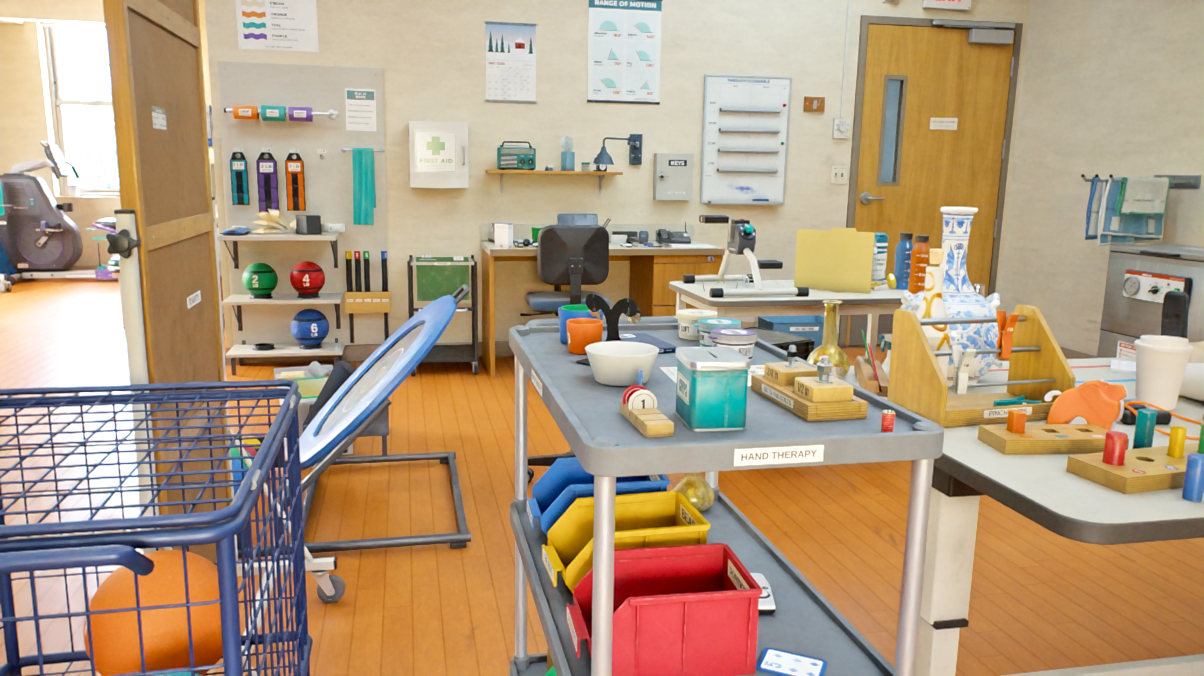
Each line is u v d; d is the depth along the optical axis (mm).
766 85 5711
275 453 1179
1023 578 2675
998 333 1639
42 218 8737
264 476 1088
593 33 5440
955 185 6129
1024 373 1699
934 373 1536
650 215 5730
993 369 2008
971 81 6009
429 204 5431
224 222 5207
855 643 1311
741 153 5761
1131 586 2637
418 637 2281
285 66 5104
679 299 3576
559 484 1743
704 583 1353
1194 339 4184
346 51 5173
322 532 2925
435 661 2172
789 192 5897
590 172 5398
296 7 5074
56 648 2211
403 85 5272
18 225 8706
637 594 1337
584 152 5567
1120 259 4599
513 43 5353
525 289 5652
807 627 1357
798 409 1181
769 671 1231
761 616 1388
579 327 1542
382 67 5230
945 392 1521
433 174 5273
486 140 5430
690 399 1104
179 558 1402
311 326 5148
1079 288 5625
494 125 5423
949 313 1783
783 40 5696
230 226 5203
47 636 2266
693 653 1206
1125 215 4863
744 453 1027
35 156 9157
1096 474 1270
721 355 1130
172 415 1784
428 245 5476
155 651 1319
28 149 9132
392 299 5492
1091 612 2475
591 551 1384
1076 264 5645
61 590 2509
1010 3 5969
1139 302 4488
